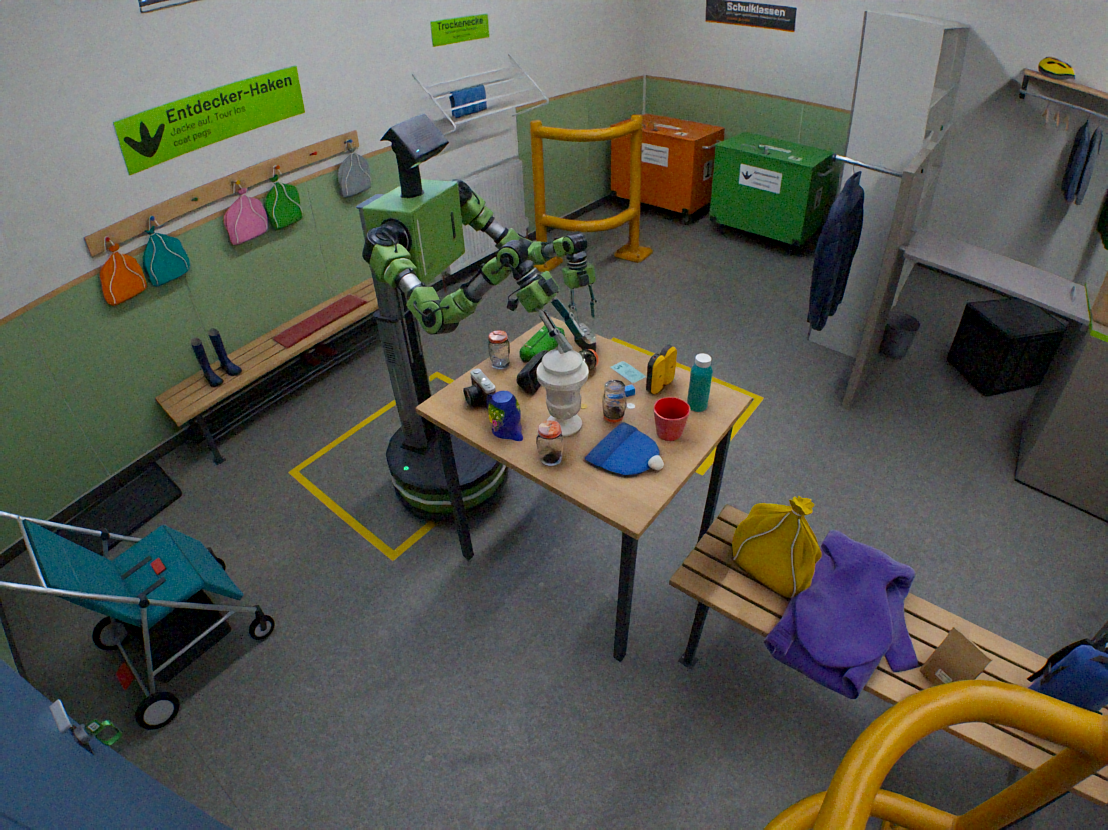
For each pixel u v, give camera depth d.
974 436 2.918
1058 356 2.586
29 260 2.081
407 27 3.174
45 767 0.608
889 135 2.716
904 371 3.390
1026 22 3.050
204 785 1.675
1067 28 2.885
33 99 1.835
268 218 3.009
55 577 1.450
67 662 1.983
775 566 1.714
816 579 1.740
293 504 2.714
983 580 2.219
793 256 4.606
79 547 1.766
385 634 2.189
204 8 2.252
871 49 2.538
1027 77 2.966
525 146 4.382
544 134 3.856
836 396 3.223
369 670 2.068
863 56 2.583
